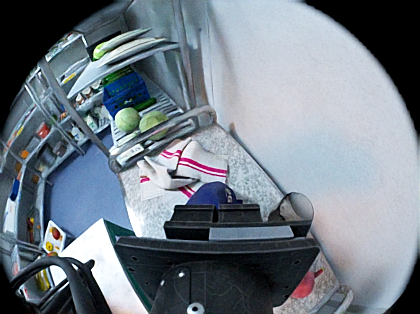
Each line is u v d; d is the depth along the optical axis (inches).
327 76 5.49
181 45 12.88
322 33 3.07
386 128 3.62
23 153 36.30
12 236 21.18
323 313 14.49
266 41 7.05
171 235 3.13
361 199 7.73
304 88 7.79
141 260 2.72
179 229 3.02
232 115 18.97
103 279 13.56
